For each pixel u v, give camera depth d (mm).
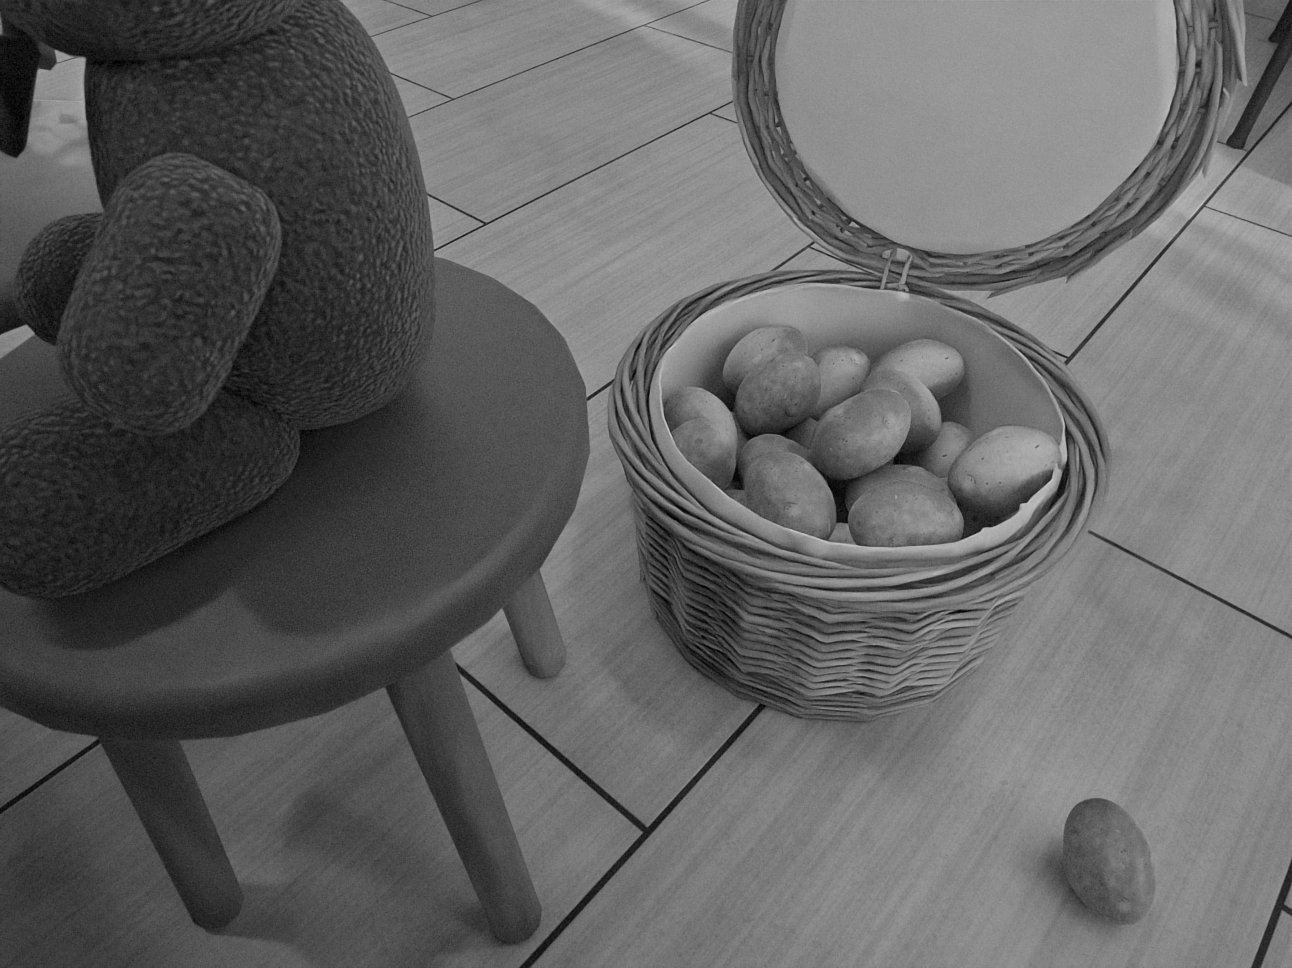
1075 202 521
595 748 547
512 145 1124
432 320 304
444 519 294
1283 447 738
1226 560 652
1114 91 471
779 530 462
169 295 208
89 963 458
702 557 503
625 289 897
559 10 1481
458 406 334
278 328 244
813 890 487
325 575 278
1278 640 602
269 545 286
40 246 317
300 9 235
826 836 509
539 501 301
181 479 254
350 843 505
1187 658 592
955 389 633
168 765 379
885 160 555
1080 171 507
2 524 234
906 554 454
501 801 403
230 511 273
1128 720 560
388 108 253
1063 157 506
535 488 304
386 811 518
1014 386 586
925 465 575
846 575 445
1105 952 463
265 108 223
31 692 250
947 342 620
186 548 285
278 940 468
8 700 255
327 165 233
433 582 276
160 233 204
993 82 495
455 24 1435
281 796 524
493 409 333
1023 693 574
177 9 196
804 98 552
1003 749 546
